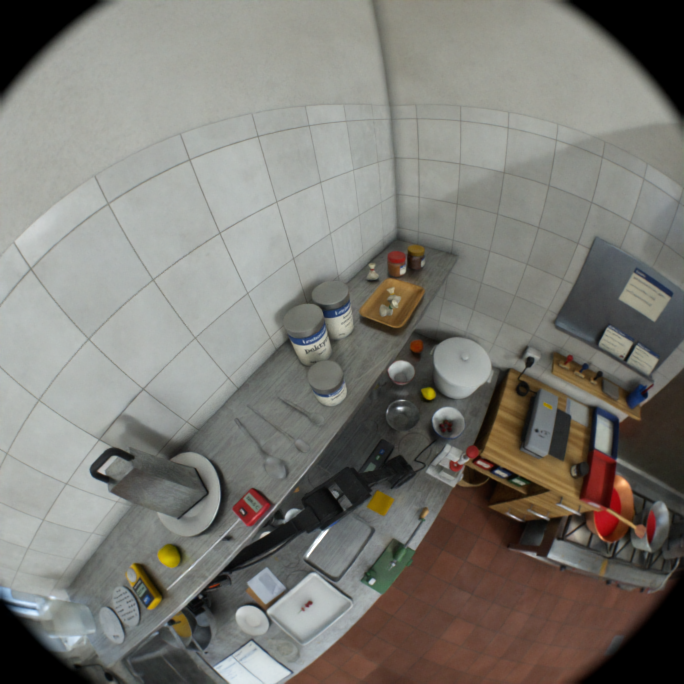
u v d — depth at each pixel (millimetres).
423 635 785
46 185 121
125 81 120
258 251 481
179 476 369
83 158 148
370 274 779
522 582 840
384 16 274
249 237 448
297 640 450
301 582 619
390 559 648
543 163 407
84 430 280
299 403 539
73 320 231
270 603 571
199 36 137
